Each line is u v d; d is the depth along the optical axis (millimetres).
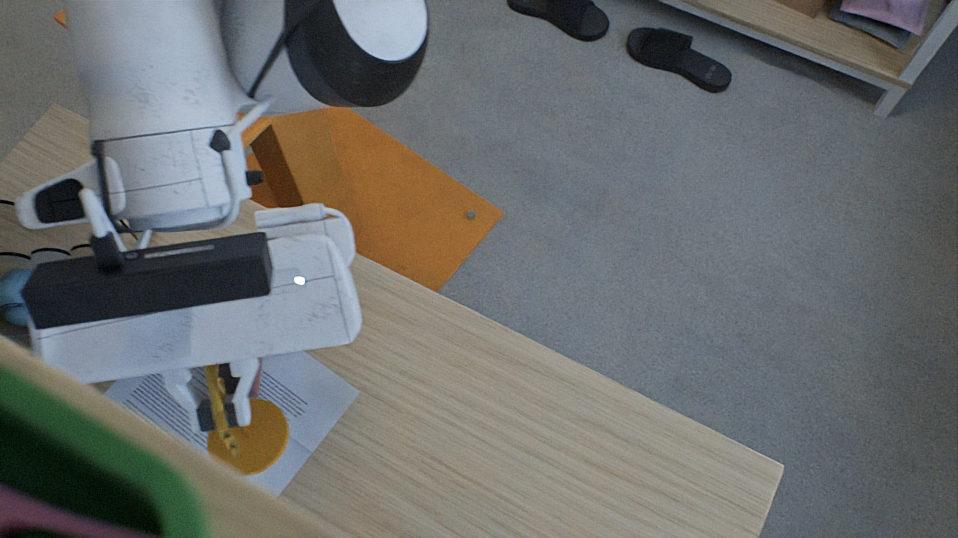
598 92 1911
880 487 1538
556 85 1921
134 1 467
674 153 1841
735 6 1847
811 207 1782
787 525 1511
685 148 1846
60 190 489
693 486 801
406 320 875
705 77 1892
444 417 831
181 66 483
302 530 174
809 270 1720
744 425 1588
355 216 1699
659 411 832
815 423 1588
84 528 161
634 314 1684
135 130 477
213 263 437
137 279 434
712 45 1964
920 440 1573
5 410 159
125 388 847
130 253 453
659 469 808
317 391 844
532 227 1768
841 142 1849
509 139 1861
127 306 441
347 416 833
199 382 849
